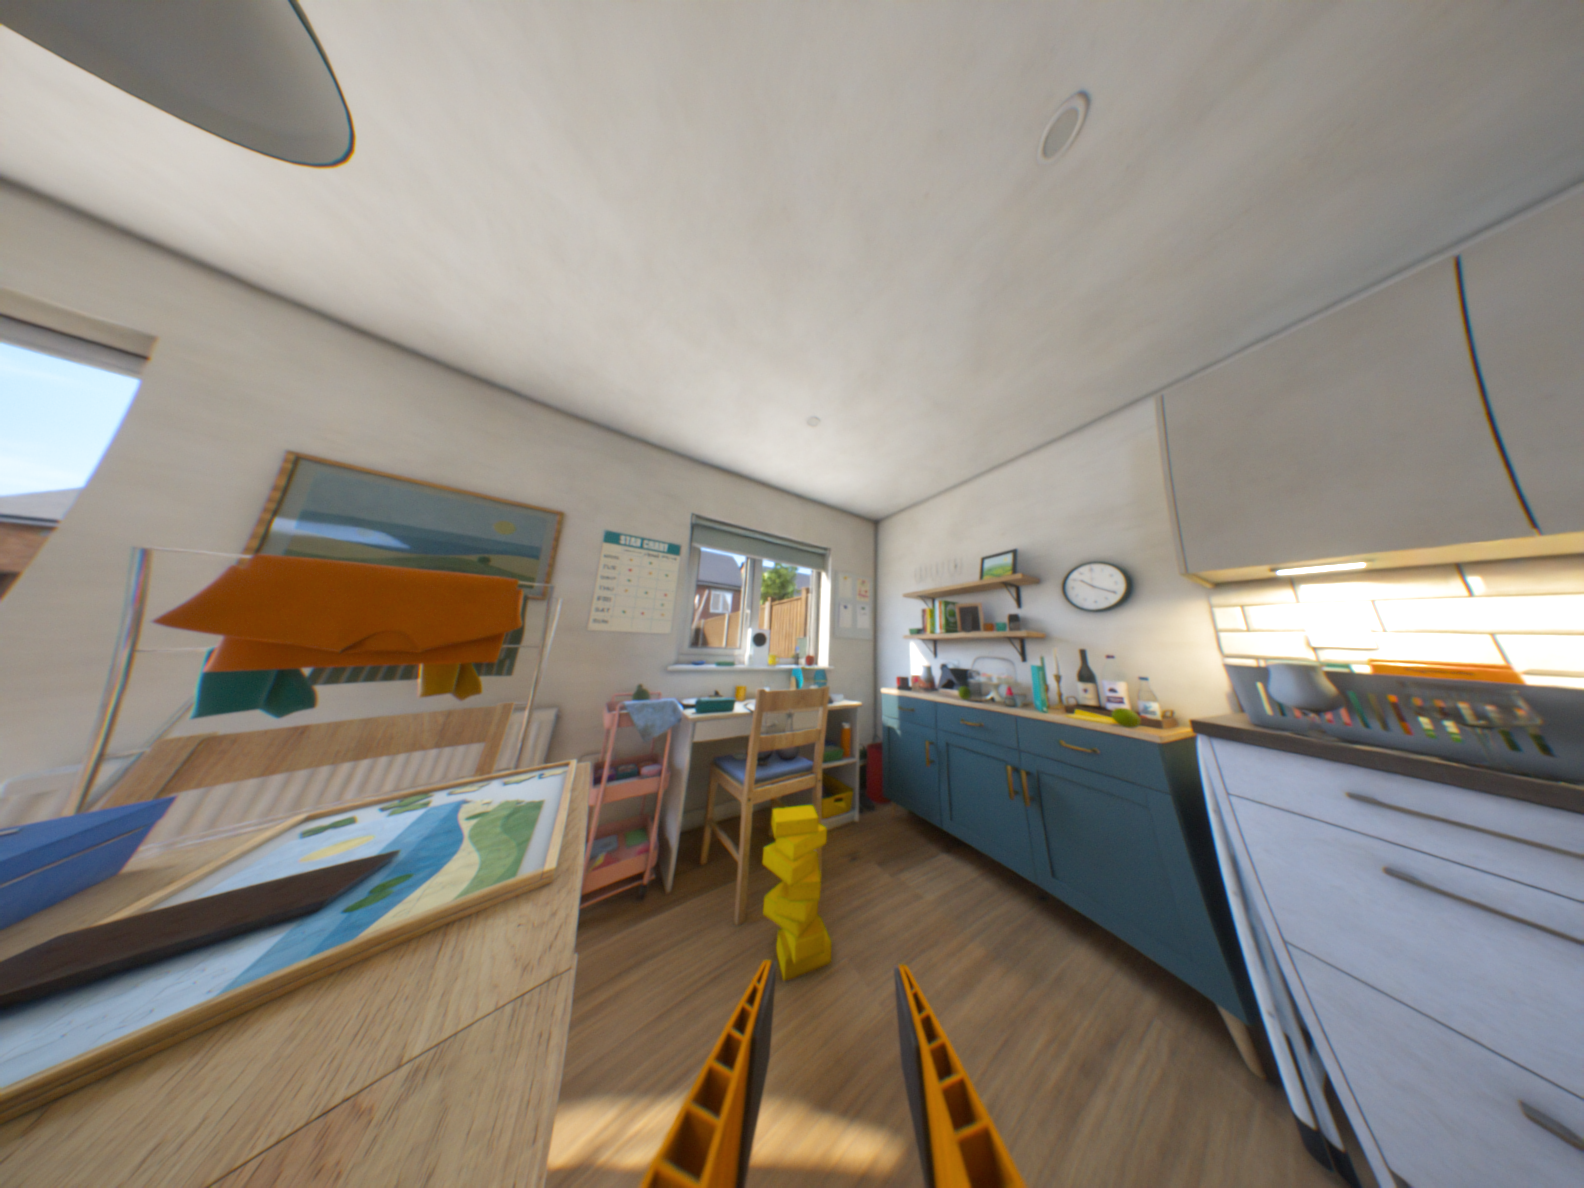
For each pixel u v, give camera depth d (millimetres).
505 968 371
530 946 389
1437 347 1073
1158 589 1617
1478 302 1059
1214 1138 1017
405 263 1378
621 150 1024
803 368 1599
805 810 1384
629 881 1507
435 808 690
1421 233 1295
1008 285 1266
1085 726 1416
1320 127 1049
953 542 2557
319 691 1464
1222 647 1456
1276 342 1247
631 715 1524
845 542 3083
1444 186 1204
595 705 1868
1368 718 968
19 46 1158
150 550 998
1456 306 1074
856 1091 960
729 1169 94
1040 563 2029
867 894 1552
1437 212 1255
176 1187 290
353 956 406
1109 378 1656
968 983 1219
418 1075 307
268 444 1508
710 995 1149
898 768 2190
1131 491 1747
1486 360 1032
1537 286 1025
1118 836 1328
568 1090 990
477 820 630
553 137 1028
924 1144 102
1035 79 911
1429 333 1085
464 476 1734
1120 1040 1149
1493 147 1155
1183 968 1210
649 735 1561
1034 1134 941
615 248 1217
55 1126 339
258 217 1353
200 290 1526
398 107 1051
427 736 1016
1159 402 1421
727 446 2211
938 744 1961
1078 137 987
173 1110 327
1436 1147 887
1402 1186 934
